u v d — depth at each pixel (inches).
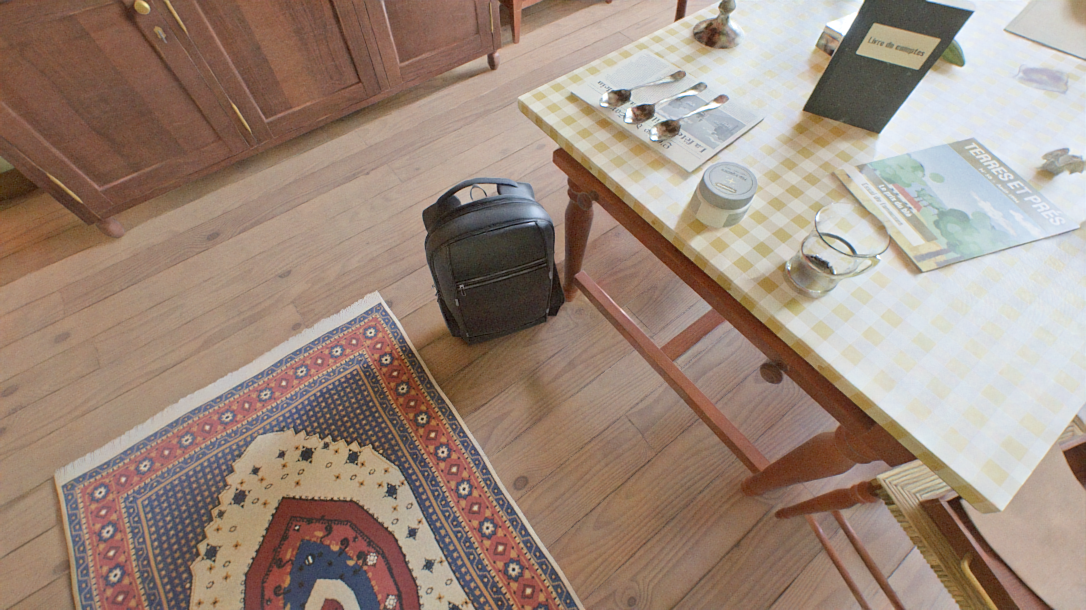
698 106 33.68
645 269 62.66
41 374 56.03
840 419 24.00
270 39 60.73
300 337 57.82
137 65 54.35
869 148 31.49
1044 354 23.48
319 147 76.37
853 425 23.47
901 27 27.26
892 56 28.52
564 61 87.85
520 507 47.49
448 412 52.55
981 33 38.41
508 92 83.19
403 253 64.69
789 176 30.24
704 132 32.21
